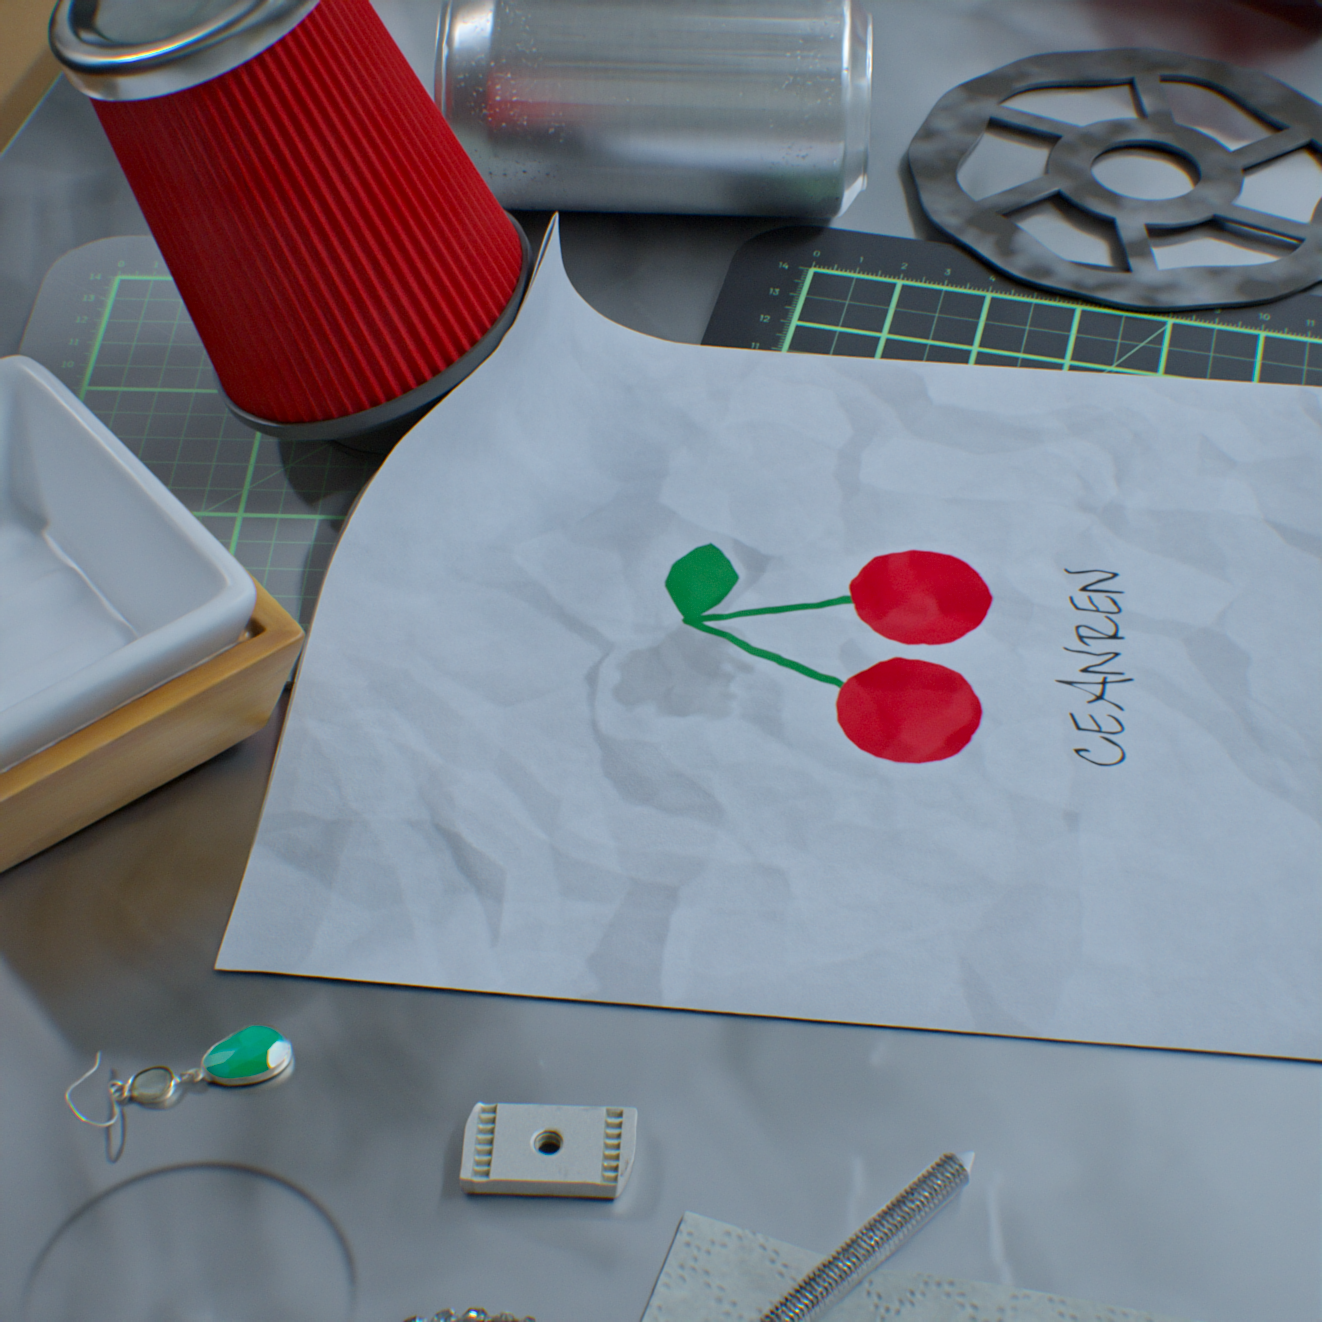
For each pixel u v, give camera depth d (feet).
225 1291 1.790
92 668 1.965
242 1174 1.856
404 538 2.265
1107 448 2.381
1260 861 2.038
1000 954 1.985
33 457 2.209
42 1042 1.936
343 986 1.972
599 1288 1.792
